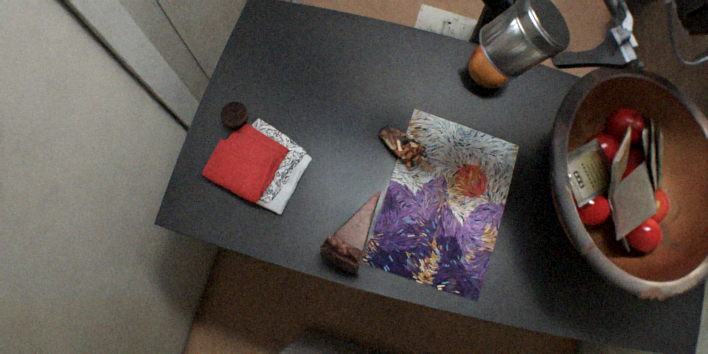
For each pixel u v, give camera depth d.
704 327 0.707
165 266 1.023
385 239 0.665
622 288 0.477
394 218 0.674
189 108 0.897
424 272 0.649
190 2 1.004
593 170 0.587
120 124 0.685
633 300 0.621
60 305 0.618
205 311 1.338
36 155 0.496
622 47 0.349
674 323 0.604
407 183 0.689
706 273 0.473
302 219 0.677
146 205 0.856
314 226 0.674
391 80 0.742
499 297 0.635
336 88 0.740
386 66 0.750
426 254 0.657
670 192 0.618
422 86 0.738
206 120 0.729
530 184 0.685
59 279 0.606
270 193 0.667
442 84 0.739
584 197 0.572
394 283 0.646
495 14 0.773
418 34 0.769
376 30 0.773
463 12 1.643
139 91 0.712
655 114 0.610
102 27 0.537
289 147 0.703
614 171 0.527
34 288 0.542
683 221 0.580
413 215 0.675
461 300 0.636
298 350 0.904
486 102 0.728
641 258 0.590
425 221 0.671
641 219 0.496
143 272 0.912
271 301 1.346
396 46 0.762
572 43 1.601
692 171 0.581
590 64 0.394
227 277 1.370
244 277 1.369
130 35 0.610
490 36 0.432
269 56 0.762
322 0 1.670
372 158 0.703
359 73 0.747
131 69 0.650
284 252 0.663
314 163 0.702
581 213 0.588
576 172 0.581
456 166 0.696
